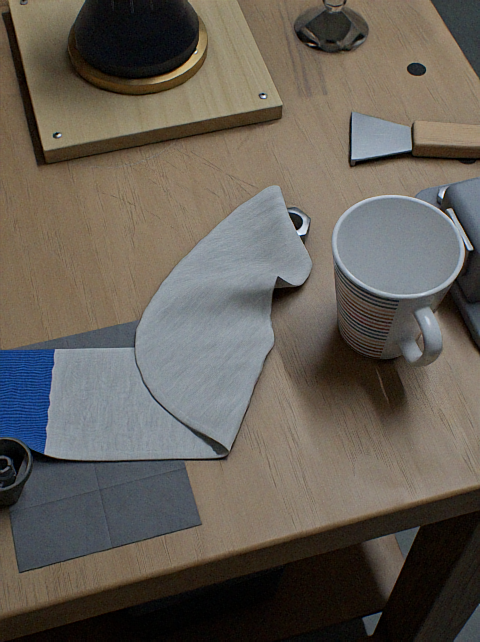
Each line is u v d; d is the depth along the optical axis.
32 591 0.633
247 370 0.717
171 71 0.874
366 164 0.853
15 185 0.834
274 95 0.876
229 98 0.873
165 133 0.858
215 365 0.726
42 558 0.645
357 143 0.855
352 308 0.686
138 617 1.157
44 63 0.896
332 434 0.701
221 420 0.694
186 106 0.866
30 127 0.874
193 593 1.154
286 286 0.759
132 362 0.730
